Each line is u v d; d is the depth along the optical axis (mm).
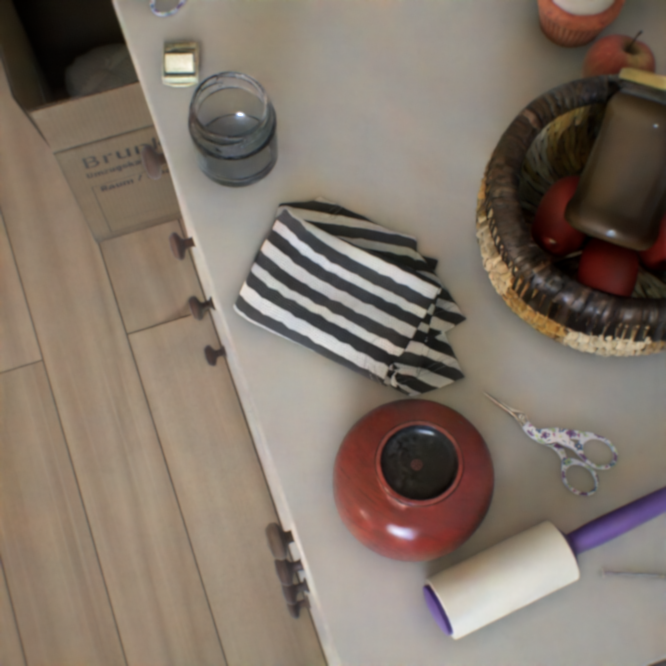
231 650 1742
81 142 1639
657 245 870
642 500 828
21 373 1886
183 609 1762
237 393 1876
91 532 1800
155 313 1921
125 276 1943
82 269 1947
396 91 977
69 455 1841
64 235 1967
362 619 832
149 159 1077
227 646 1744
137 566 1783
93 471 1832
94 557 1788
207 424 1858
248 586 1774
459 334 905
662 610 836
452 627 796
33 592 1770
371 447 808
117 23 1937
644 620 833
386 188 947
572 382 892
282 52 989
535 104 850
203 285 1756
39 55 1950
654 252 872
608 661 824
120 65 1942
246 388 890
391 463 798
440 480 794
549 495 863
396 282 897
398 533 796
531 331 906
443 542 802
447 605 790
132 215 1906
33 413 1863
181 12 1002
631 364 897
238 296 901
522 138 841
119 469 1833
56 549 1792
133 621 1756
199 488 1824
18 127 2035
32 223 1975
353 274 902
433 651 825
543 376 894
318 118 968
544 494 863
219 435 1852
